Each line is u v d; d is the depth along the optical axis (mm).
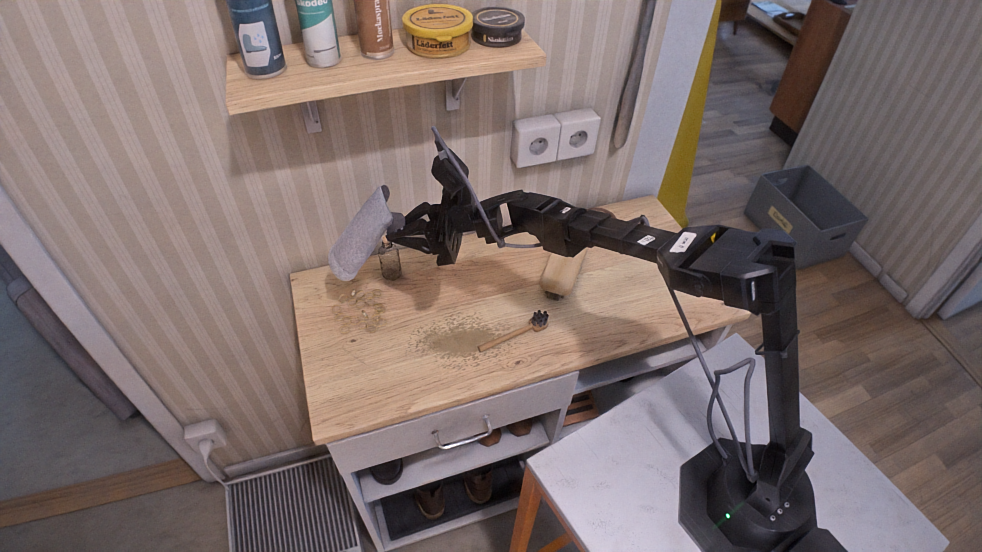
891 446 1663
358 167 967
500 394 943
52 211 818
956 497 1537
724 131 2890
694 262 558
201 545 1425
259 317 1151
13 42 628
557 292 1026
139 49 702
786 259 534
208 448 1332
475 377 935
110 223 873
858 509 750
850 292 2120
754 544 694
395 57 745
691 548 718
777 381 573
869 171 2104
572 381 995
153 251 943
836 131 2212
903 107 1887
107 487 1511
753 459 720
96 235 879
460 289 1070
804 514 668
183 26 703
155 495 1510
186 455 1407
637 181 1240
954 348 1930
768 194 2255
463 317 1022
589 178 1181
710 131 2884
